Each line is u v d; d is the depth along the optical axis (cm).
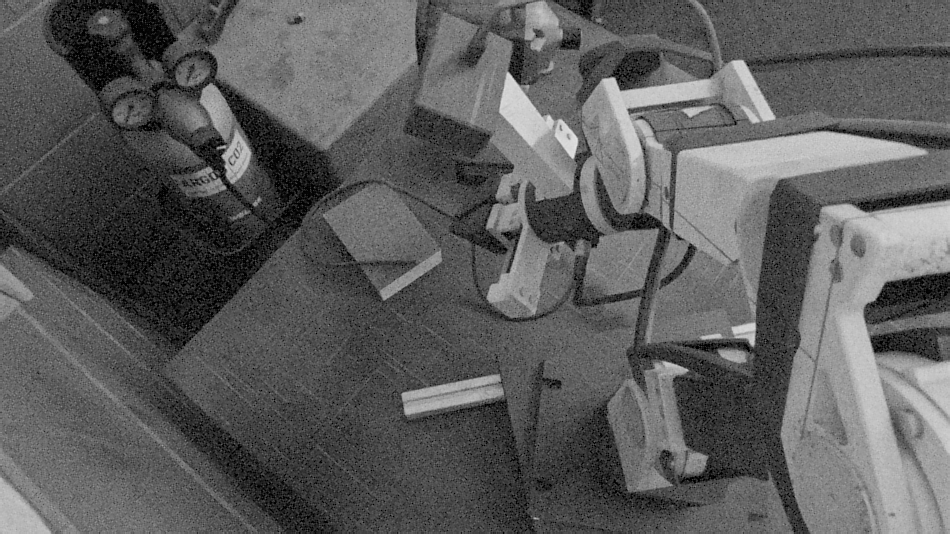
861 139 23.9
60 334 55.5
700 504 41.9
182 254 154.4
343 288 58.0
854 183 16.9
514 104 36.0
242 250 97.4
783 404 19.5
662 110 38.0
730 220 22.6
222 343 56.1
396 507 50.2
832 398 17.9
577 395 50.0
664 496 41.5
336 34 95.5
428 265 57.5
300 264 59.1
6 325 44.8
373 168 63.2
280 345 55.9
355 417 53.2
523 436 49.7
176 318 147.6
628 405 37.6
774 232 18.3
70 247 130.5
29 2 96.8
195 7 121.7
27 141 109.1
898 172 17.1
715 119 31.1
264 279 58.5
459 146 35.2
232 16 97.5
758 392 21.2
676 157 26.6
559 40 47.5
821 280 16.7
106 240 137.1
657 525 46.0
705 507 46.4
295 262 59.2
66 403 38.9
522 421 50.1
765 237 18.8
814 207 16.3
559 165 40.2
